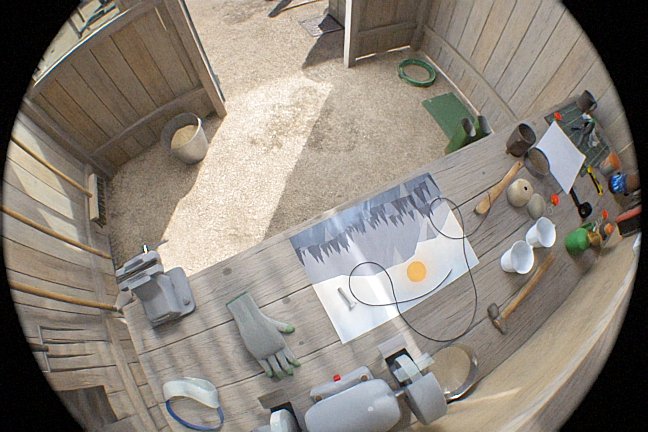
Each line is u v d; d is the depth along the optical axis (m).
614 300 0.186
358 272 0.694
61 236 0.938
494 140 0.817
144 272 0.579
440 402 0.396
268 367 0.608
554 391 0.155
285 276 0.697
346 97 1.967
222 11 2.515
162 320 0.611
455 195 0.755
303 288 0.696
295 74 2.064
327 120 1.899
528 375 0.440
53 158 1.136
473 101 1.892
